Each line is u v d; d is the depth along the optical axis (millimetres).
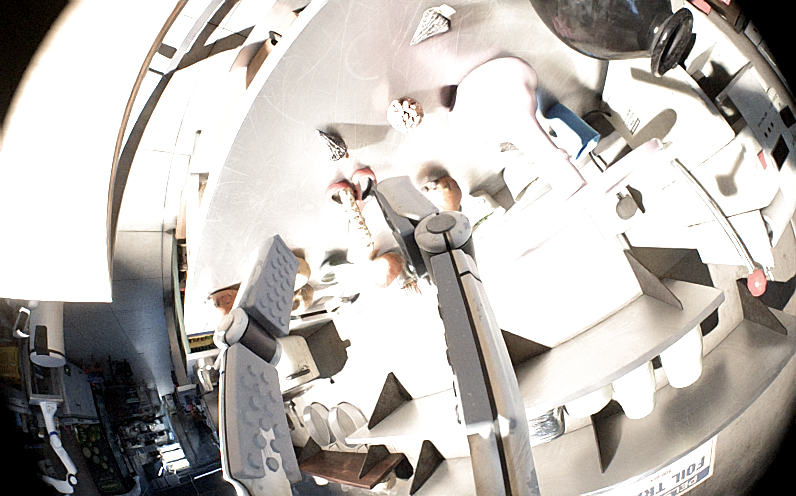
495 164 458
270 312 56
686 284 258
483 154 402
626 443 289
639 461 212
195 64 439
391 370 843
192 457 4451
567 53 208
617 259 449
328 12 107
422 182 404
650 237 391
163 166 682
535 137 224
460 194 420
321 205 330
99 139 58
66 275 83
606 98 306
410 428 524
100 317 932
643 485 170
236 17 382
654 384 252
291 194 278
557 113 322
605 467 274
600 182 122
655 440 222
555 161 213
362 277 736
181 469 3827
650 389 249
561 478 336
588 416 463
